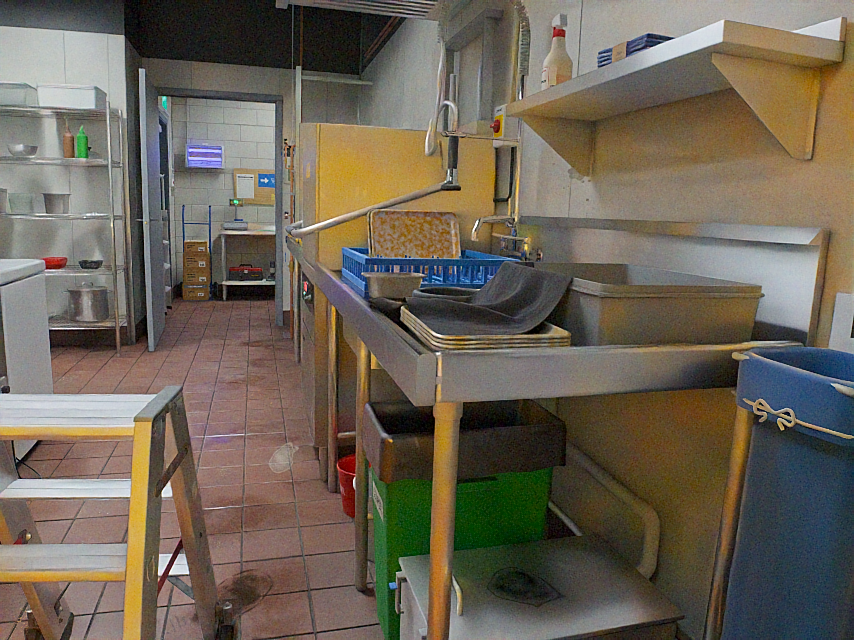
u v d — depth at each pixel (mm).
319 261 2410
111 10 4547
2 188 4335
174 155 7472
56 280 4779
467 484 1500
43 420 1066
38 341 2837
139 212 5262
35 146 4317
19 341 2601
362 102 5741
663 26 1506
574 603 1277
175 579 1496
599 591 1321
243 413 3442
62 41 4497
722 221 1330
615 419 1747
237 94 5569
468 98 2906
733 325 1114
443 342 979
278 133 5728
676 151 1473
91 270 4449
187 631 1643
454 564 1410
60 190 4675
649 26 1560
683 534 1465
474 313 1227
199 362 4522
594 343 1072
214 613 1554
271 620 1706
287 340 5394
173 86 5426
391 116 4535
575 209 1951
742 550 1013
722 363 1049
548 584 1343
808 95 1088
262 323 6143
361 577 1850
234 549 2060
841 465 845
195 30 5391
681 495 1472
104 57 4594
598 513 1839
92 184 4730
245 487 2528
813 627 889
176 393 1202
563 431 1557
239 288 7962
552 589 1324
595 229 1789
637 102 1496
